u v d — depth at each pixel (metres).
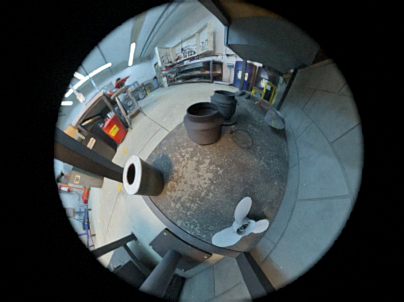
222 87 1.204
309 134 0.104
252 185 0.216
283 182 0.197
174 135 0.324
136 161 0.135
